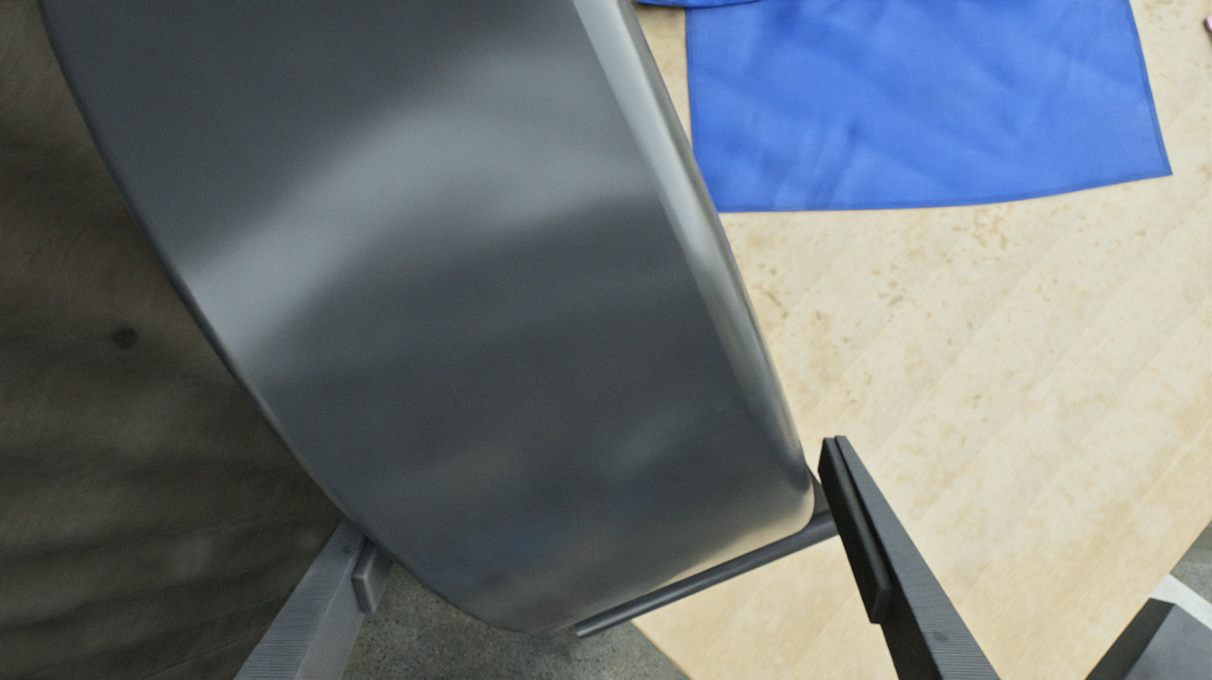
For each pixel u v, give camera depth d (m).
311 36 0.069
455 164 0.070
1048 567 0.394
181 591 0.705
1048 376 0.412
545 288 0.074
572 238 0.072
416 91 0.069
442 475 0.084
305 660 0.079
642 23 0.462
